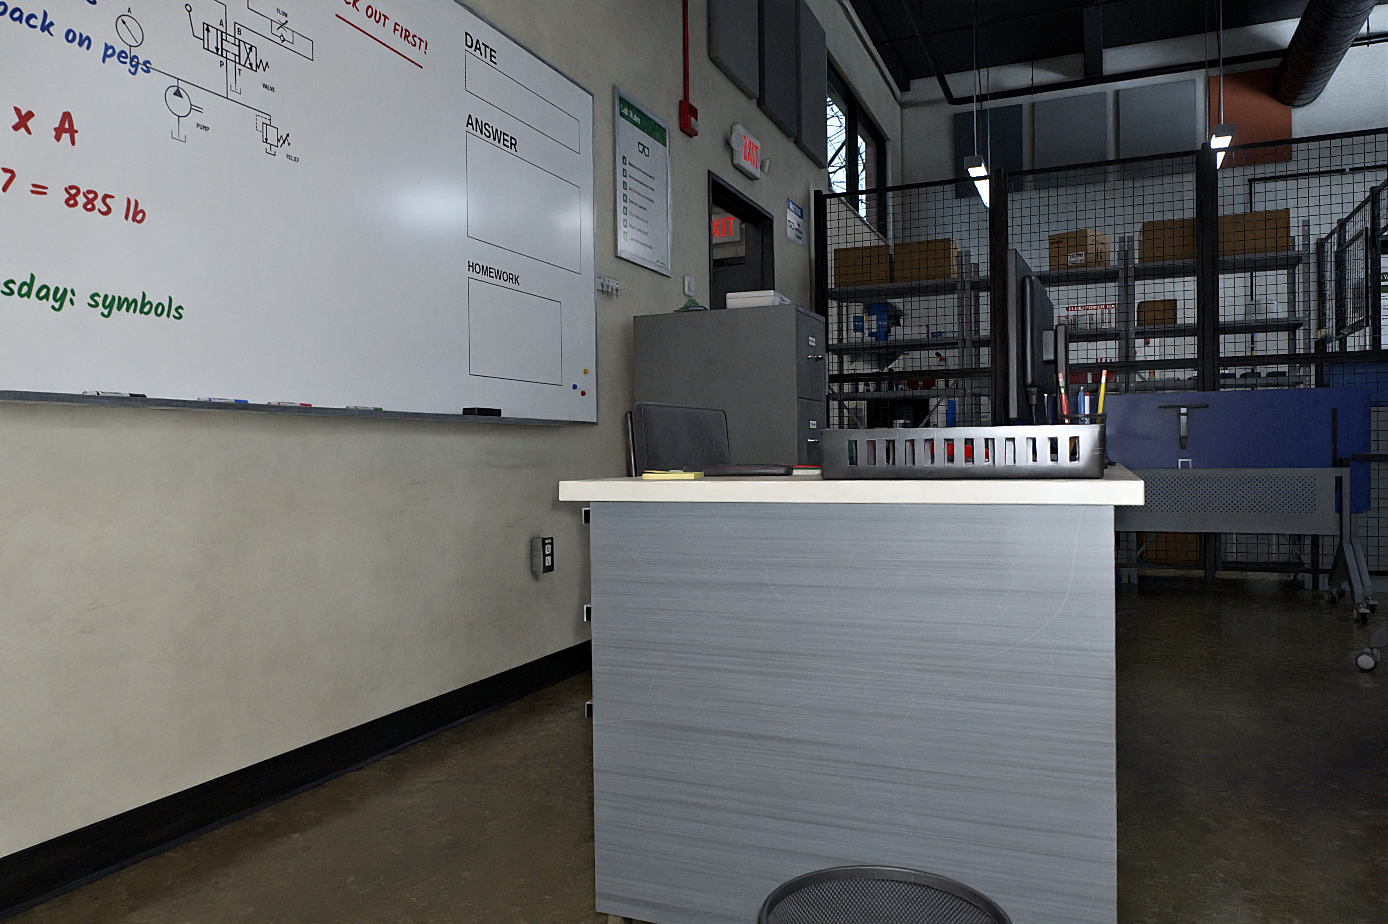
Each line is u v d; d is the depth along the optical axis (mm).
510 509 3050
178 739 1947
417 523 2635
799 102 5905
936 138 9002
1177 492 4809
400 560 2570
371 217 2458
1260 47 7955
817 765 1236
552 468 3286
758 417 3553
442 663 2730
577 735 2660
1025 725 1135
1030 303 1878
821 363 3809
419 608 2640
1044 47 8379
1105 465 1694
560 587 3328
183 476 1963
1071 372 5607
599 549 1357
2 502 1637
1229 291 8072
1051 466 1143
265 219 2144
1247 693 3012
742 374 3575
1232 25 7976
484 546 2920
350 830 1997
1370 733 2572
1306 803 2074
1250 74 7944
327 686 2324
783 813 1255
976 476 1175
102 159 1792
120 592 1834
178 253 1940
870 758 1209
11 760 1647
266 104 2149
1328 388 4534
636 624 1335
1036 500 1104
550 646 3264
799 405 3527
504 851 1882
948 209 8968
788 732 1251
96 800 1786
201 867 1822
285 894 1705
